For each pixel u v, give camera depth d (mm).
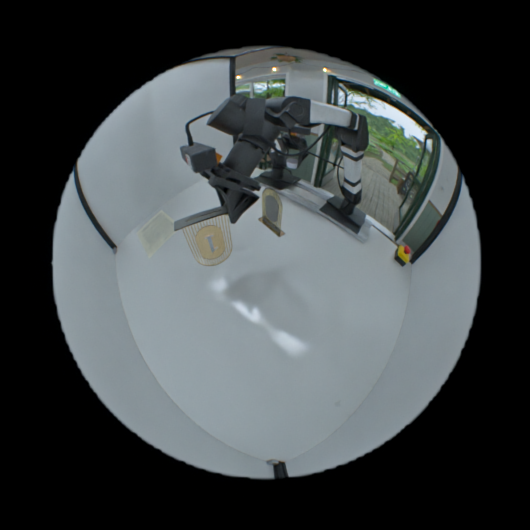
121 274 445
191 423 169
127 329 307
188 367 297
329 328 366
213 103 426
